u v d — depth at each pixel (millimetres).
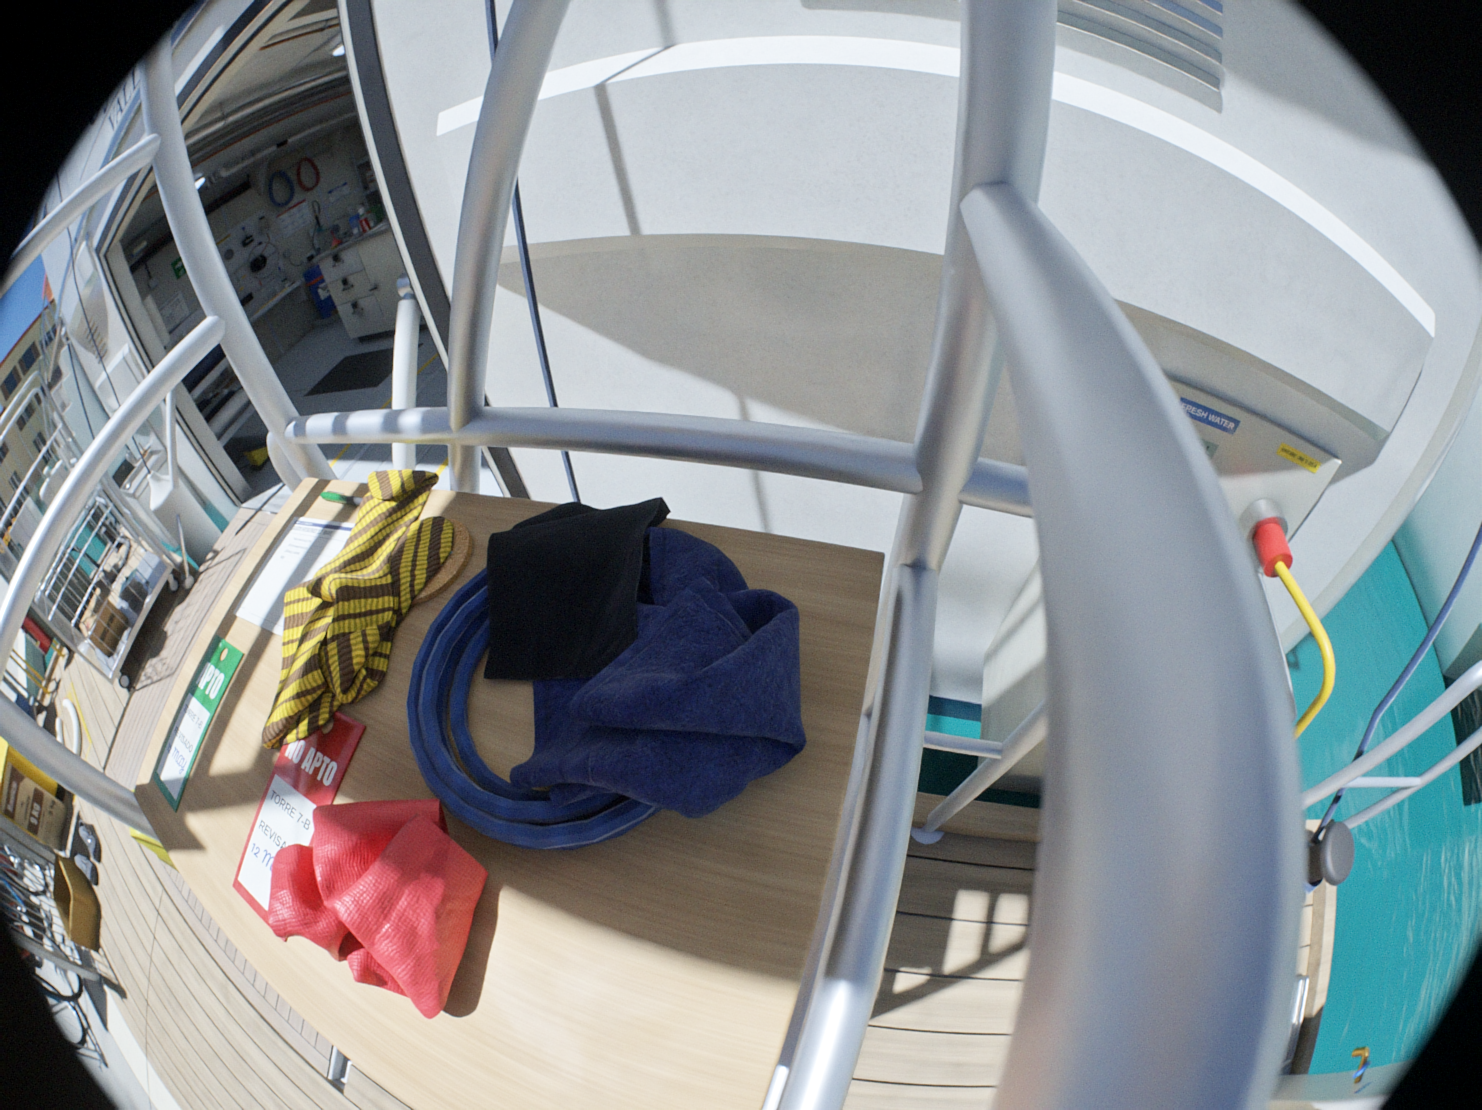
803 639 372
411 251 804
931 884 1065
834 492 1131
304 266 3422
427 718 320
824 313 804
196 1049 542
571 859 291
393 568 415
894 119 452
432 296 900
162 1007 578
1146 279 497
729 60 437
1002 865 1069
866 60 400
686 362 953
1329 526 687
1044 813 61
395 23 357
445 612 370
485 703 354
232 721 344
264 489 2185
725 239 690
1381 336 314
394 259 2495
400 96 504
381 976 216
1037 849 1078
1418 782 448
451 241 789
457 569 421
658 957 256
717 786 276
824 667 359
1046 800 58
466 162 619
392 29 367
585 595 379
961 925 1000
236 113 685
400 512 476
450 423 435
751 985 245
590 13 410
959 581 1247
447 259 825
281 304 3347
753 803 309
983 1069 782
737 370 942
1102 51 299
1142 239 454
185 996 667
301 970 224
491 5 309
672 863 289
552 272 833
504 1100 194
